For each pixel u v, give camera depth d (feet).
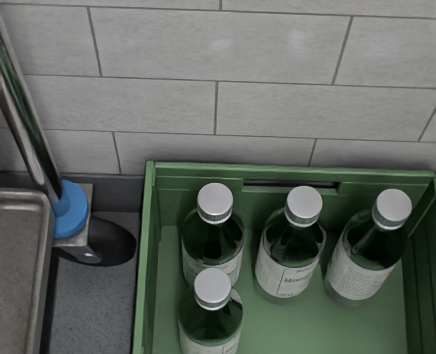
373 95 2.339
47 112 2.482
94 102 2.418
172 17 2.021
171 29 2.068
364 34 2.066
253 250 3.093
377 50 2.130
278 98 2.369
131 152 2.718
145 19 2.032
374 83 2.279
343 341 2.953
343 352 2.936
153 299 2.878
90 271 3.070
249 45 2.124
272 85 2.304
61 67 2.246
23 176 2.887
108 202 3.085
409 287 2.952
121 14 2.015
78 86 2.337
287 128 2.535
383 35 2.067
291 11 1.986
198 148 2.678
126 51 2.165
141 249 2.523
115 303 3.020
